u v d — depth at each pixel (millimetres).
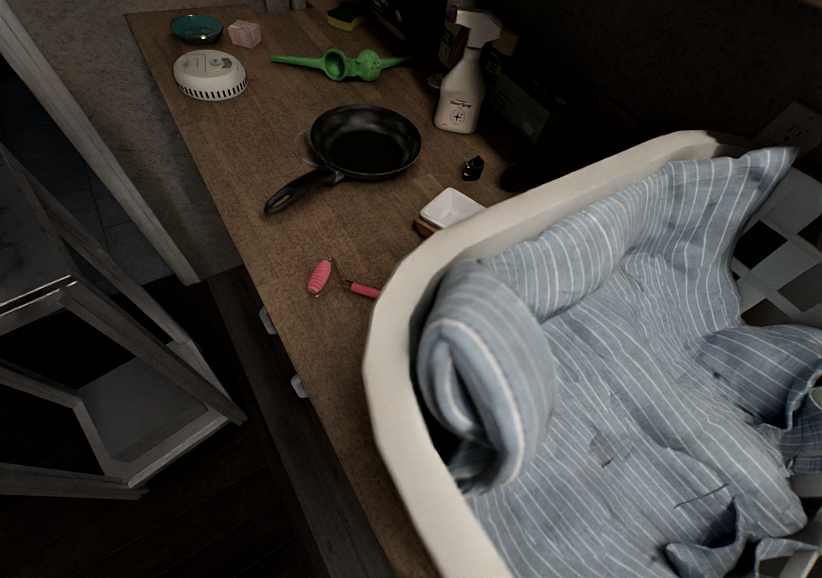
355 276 527
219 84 680
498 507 259
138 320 1464
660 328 424
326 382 439
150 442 1071
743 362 383
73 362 1345
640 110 704
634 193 336
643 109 698
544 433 190
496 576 148
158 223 1262
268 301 487
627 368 319
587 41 734
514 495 278
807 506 311
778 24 510
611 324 331
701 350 428
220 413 1117
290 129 686
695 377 402
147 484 1169
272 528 1160
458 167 693
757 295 417
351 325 485
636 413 314
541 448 303
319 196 603
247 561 1108
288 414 1350
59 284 499
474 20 586
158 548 1096
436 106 795
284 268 518
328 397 430
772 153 320
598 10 694
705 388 395
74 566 1050
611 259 314
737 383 388
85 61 853
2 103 2018
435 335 165
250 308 1558
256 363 1435
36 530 1080
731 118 594
